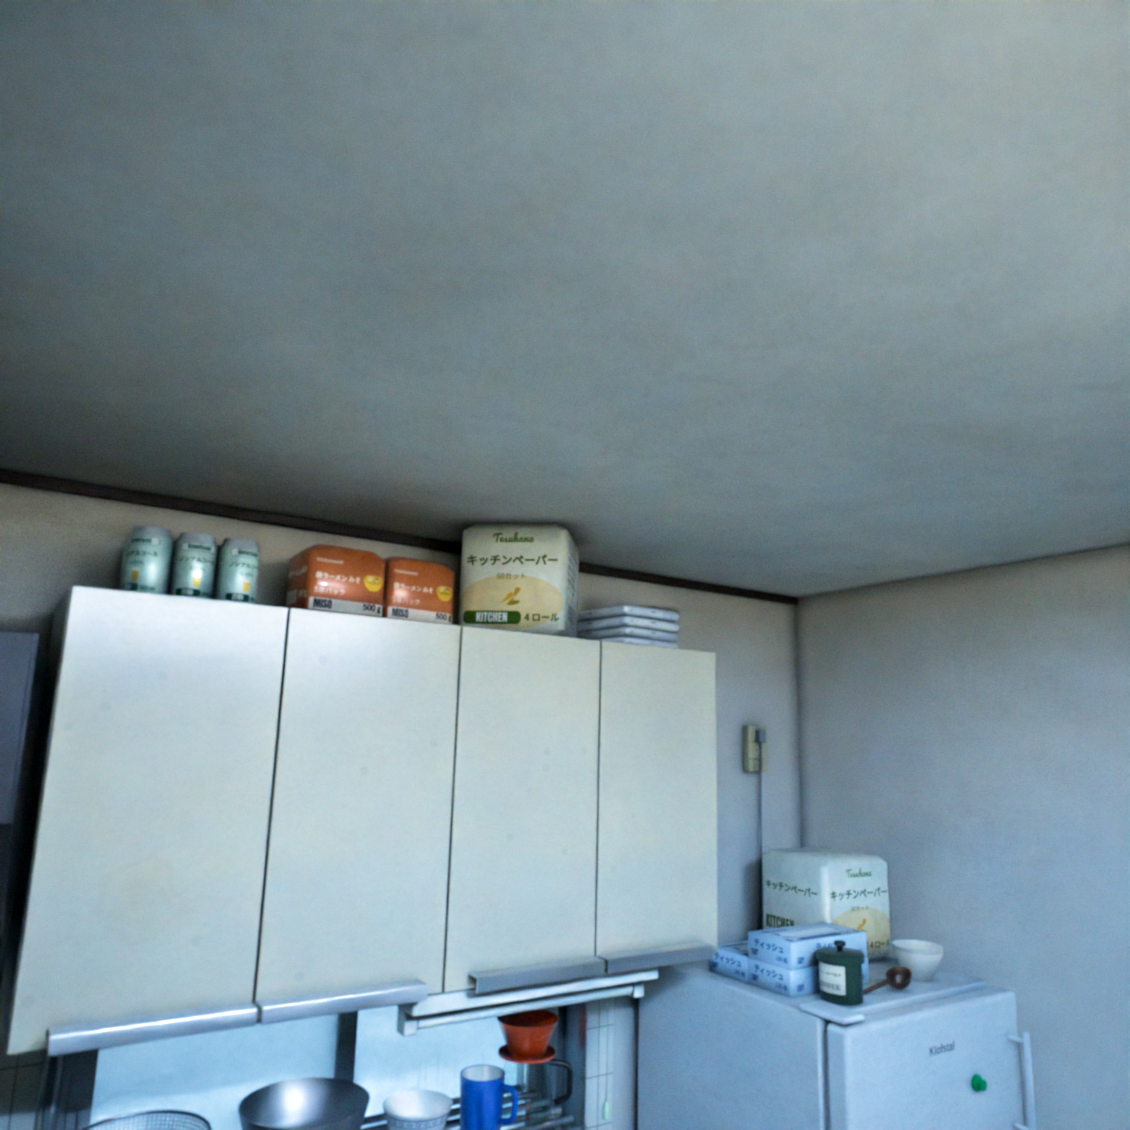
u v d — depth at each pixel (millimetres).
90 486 1538
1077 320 869
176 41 548
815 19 519
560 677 1619
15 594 1462
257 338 957
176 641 1265
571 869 1570
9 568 1463
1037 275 789
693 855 1728
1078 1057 1734
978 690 2010
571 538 1774
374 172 670
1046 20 515
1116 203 684
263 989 1259
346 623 1409
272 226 745
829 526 1698
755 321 889
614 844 1629
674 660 1776
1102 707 1781
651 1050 1920
